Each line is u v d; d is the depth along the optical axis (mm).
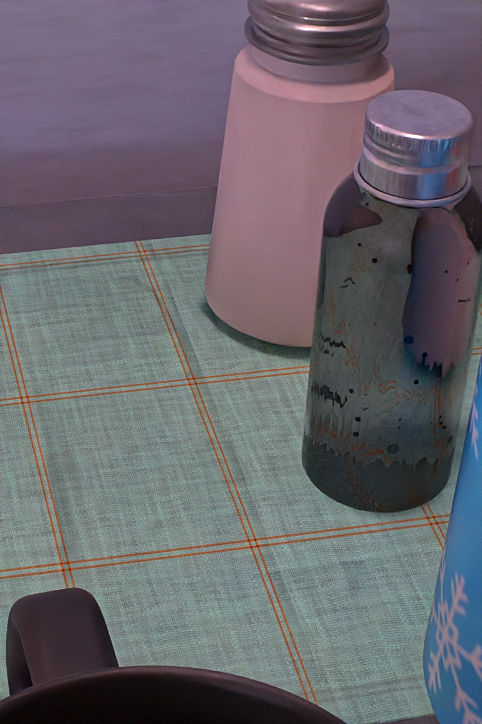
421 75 594
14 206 556
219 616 400
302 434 454
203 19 568
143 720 281
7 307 506
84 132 591
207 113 593
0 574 414
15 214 552
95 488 439
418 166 366
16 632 312
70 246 535
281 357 482
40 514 431
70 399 469
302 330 473
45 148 593
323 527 424
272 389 470
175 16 566
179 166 606
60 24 562
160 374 477
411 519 425
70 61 572
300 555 416
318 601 403
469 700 351
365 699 377
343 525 424
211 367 479
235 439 453
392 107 373
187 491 437
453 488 434
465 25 583
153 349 487
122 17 563
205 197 557
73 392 472
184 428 457
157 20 566
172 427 458
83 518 429
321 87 432
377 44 433
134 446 452
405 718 373
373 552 416
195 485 438
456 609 349
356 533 422
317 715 268
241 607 402
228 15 568
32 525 428
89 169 601
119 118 589
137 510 431
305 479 439
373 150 372
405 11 576
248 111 445
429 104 374
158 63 577
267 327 476
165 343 489
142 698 279
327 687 381
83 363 483
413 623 396
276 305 470
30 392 472
